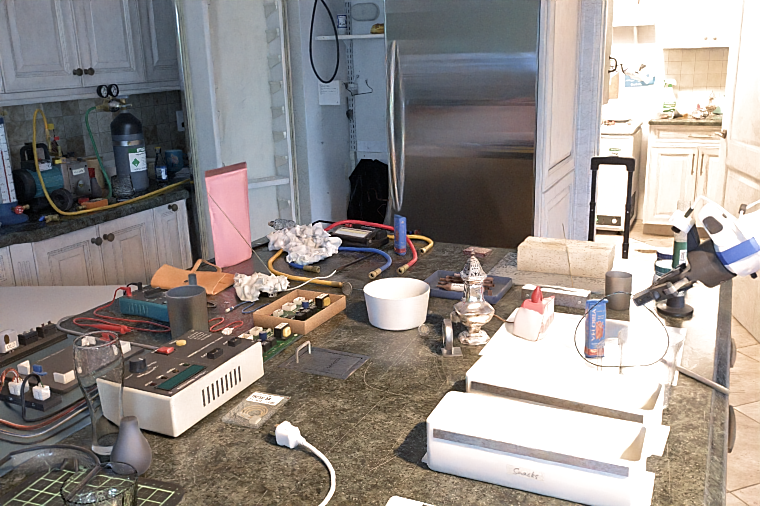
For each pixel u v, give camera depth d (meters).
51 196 2.797
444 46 3.035
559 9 2.993
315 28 3.491
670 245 5.390
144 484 0.997
